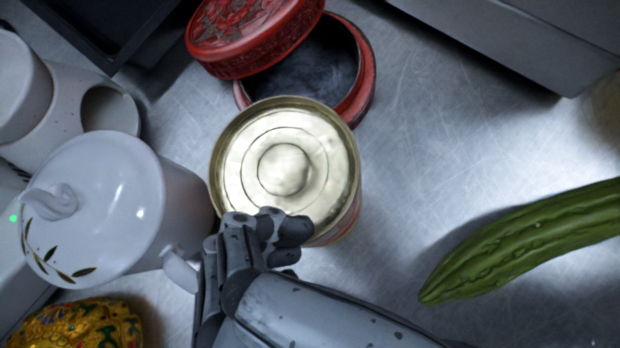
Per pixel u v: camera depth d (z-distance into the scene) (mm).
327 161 149
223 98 287
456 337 215
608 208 188
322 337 51
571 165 230
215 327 65
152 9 321
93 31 322
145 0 325
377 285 230
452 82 258
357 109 240
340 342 50
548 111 241
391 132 256
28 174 259
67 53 327
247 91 252
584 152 231
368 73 245
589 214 188
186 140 282
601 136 232
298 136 154
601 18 171
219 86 291
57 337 209
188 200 197
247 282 61
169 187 179
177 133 285
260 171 152
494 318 214
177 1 266
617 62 185
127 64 279
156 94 299
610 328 203
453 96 255
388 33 278
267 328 54
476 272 190
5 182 229
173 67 303
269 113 159
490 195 233
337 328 51
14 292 227
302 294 57
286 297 56
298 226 96
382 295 228
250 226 82
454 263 197
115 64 260
